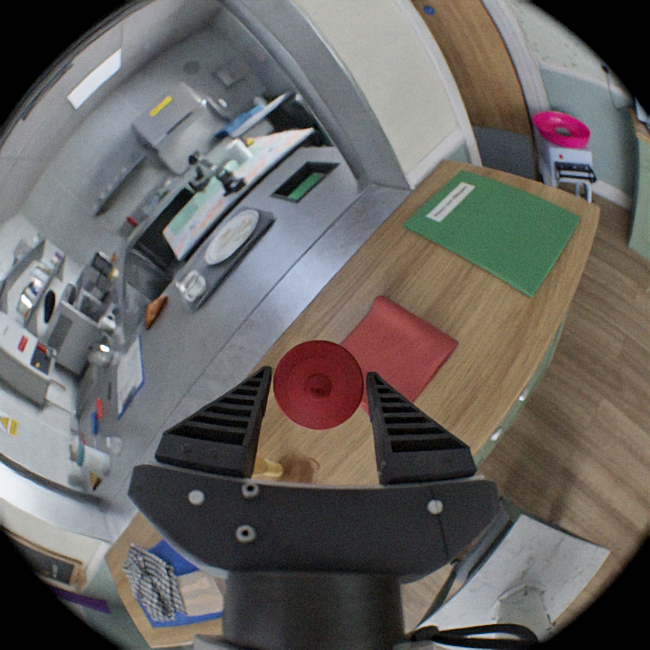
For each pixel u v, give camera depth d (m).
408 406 0.146
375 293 0.580
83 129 1.854
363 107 0.512
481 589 0.335
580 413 0.893
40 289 1.362
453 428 0.386
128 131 2.283
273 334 0.667
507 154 1.512
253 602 0.050
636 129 0.356
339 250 0.696
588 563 0.216
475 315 0.451
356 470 0.426
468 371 0.415
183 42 1.909
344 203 0.793
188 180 2.573
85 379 1.296
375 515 0.088
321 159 1.037
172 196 2.523
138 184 2.726
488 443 0.706
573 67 0.548
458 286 0.493
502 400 0.367
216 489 0.092
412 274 0.557
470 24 0.729
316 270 0.701
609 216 1.117
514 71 0.870
